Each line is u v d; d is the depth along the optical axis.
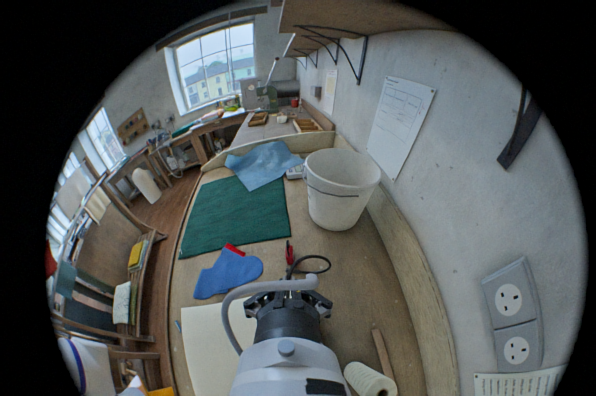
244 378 0.076
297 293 0.220
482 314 0.177
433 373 0.272
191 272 0.401
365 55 0.202
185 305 0.355
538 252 0.064
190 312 0.305
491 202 0.139
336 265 0.443
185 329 0.276
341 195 0.343
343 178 0.491
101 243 0.541
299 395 0.065
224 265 0.409
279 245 0.460
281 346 0.086
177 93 0.751
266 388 0.067
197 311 0.304
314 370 0.085
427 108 0.174
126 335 0.590
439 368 0.255
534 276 0.072
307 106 0.976
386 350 0.345
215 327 0.277
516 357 0.066
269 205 0.525
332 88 0.511
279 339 0.105
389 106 0.272
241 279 0.404
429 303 0.309
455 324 0.246
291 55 0.556
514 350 0.074
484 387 0.121
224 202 0.527
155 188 1.517
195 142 1.342
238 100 1.229
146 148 1.010
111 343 0.617
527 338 0.057
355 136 0.512
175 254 0.422
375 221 0.509
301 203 0.540
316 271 0.417
